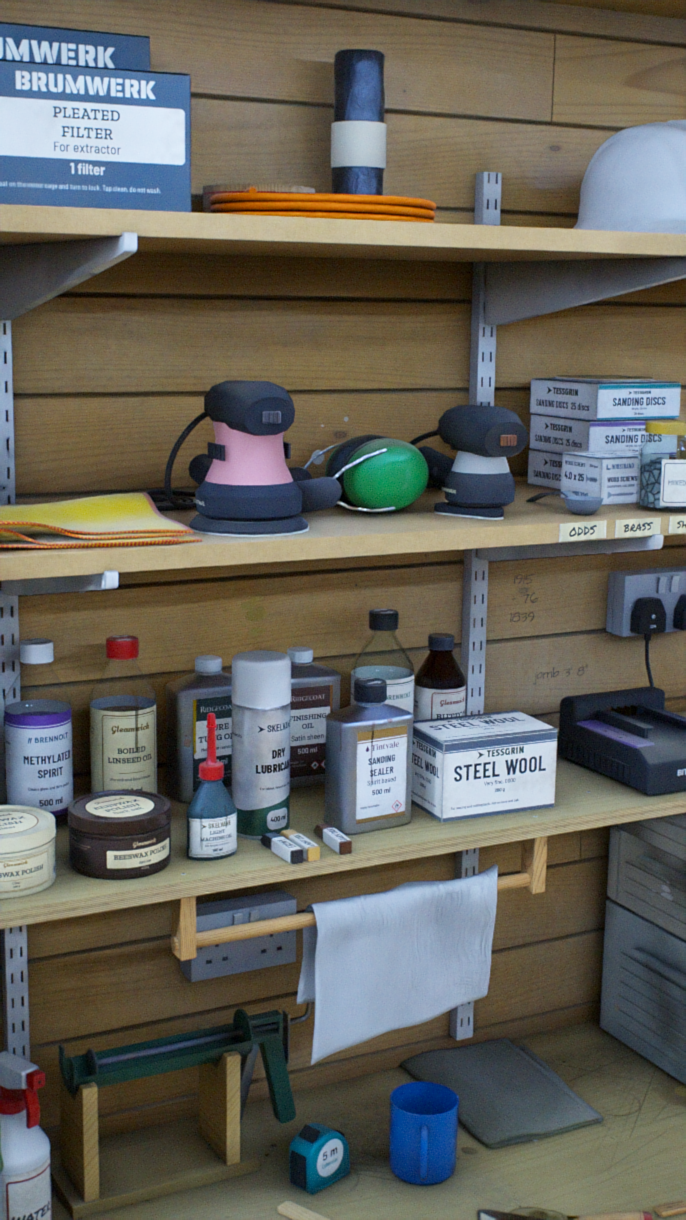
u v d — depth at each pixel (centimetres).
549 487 201.7
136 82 136.2
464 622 210.4
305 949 171.3
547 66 201.6
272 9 183.1
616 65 206.4
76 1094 184.6
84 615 185.9
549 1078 214.8
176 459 187.7
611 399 193.0
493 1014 225.7
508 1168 193.9
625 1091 213.4
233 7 180.9
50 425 179.8
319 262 191.7
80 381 180.5
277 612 197.7
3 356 173.9
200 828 163.9
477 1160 195.6
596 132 206.8
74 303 178.5
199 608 192.6
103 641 187.6
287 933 202.2
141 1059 189.9
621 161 180.7
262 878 163.1
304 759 189.9
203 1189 188.2
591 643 221.8
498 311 198.6
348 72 179.6
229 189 170.9
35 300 158.3
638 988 222.0
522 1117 204.0
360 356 196.6
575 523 169.7
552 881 226.3
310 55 186.3
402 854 170.7
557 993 230.6
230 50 181.7
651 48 208.4
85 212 132.8
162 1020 201.1
